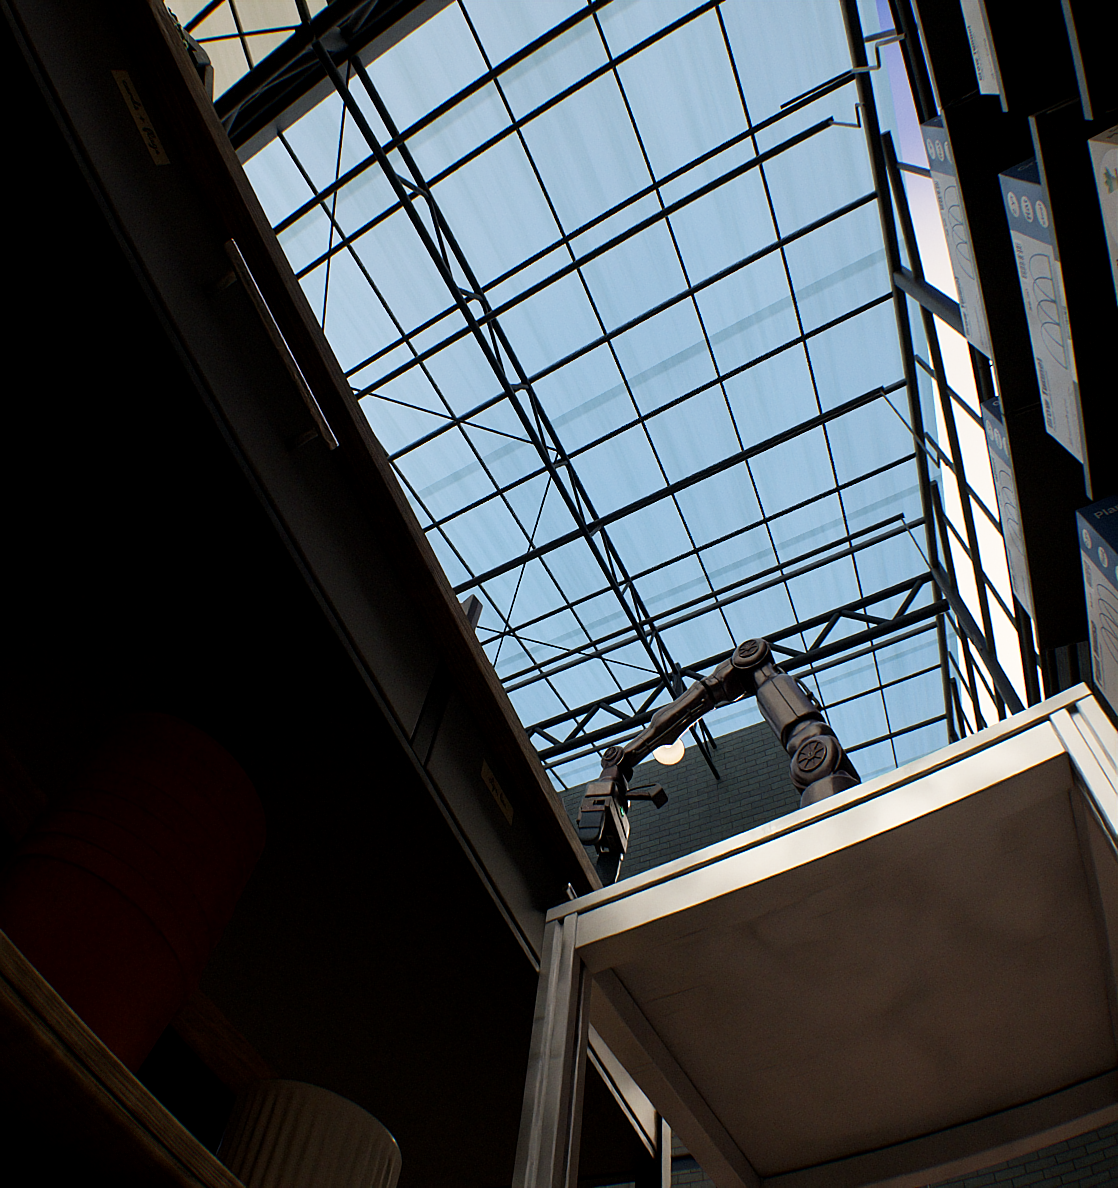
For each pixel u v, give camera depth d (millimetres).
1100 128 1619
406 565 766
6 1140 378
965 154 2243
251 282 592
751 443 6567
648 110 4789
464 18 4404
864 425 6466
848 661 8620
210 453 581
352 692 666
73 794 530
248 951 862
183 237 590
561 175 5054
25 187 505
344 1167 568
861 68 3827
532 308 5688
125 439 586
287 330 675
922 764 618
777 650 7879
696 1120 817
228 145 630
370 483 731
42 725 748
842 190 5137
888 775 633
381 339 5818
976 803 573
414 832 733
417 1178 1062
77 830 499
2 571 665
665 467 6713
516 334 5825
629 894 720
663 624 8018
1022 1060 766
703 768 9222
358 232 5160
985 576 5856
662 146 4941
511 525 7112
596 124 4842
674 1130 829
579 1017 675
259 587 630
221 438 574
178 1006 530
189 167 621
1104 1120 746
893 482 6891
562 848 911
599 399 6231
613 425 6404
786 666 7578
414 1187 1077
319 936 828
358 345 5845
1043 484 2660
